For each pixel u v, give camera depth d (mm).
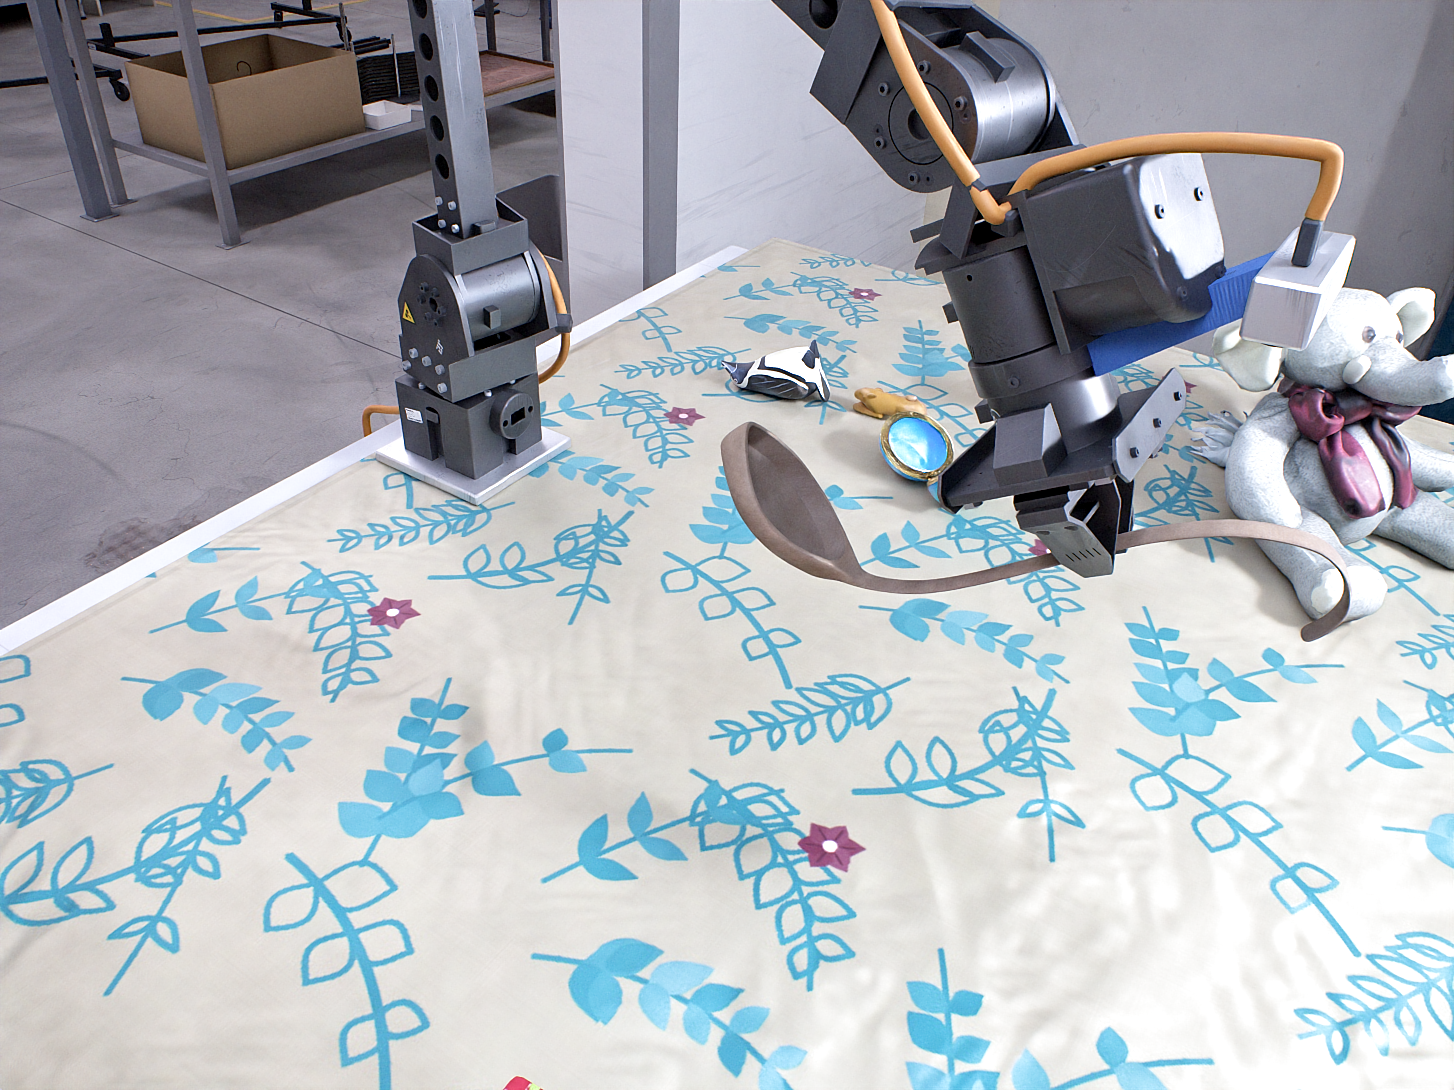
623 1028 556
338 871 625
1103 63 2202
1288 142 424
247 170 3551
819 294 1295
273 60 4016
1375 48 1939
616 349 1162
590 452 996
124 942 584
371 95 4186
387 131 3952
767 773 697
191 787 670
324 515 903
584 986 574
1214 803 689
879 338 1206
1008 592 853
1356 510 858
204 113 3362
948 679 772
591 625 805
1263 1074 547
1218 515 950
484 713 730
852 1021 563
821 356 1166
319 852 635
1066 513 510
